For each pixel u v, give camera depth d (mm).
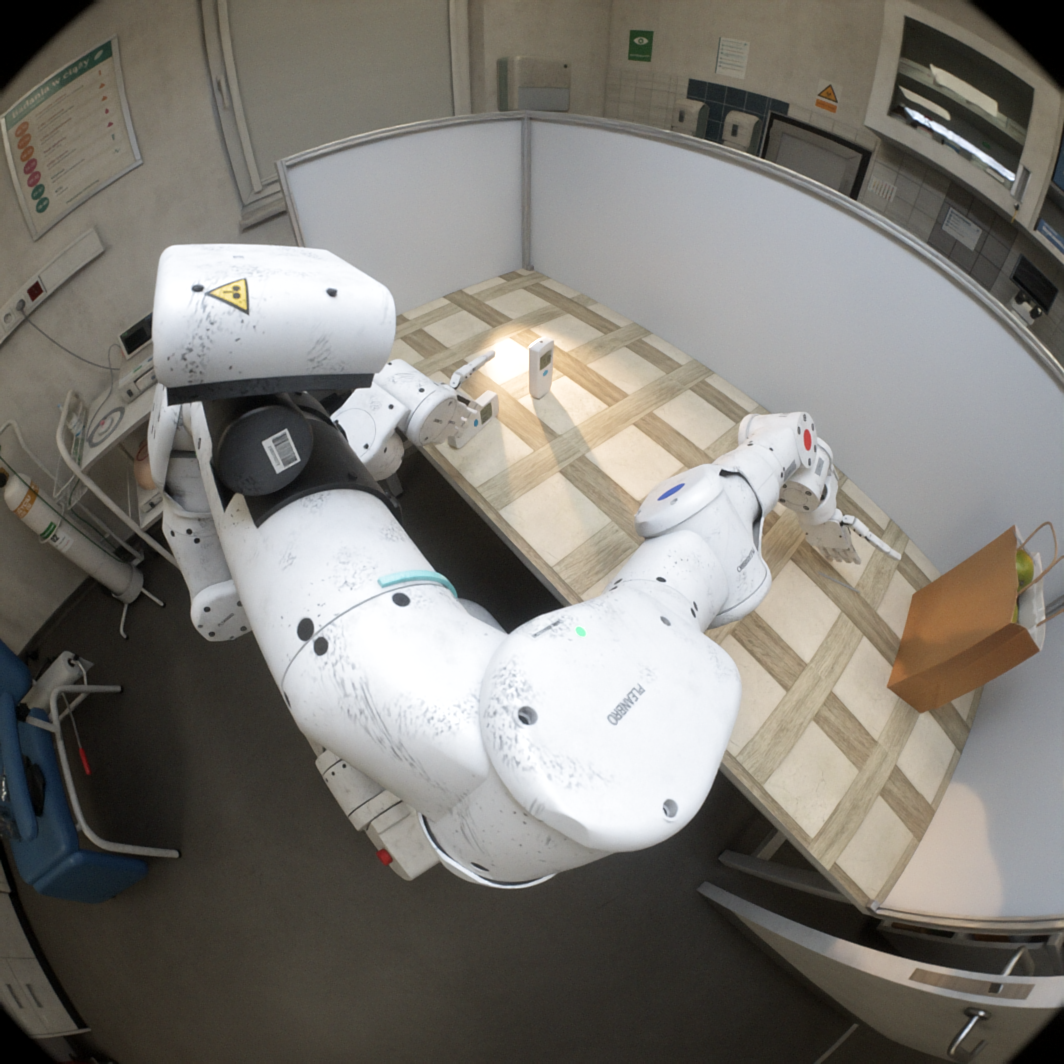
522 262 1262
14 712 492
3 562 903
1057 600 422
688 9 686
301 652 157
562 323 1094
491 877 182
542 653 161
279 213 1093
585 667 165
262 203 1077
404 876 761
